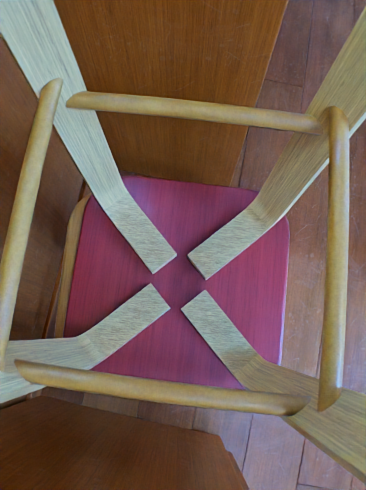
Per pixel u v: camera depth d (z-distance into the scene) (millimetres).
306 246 1035
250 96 650
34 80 294
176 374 517
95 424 788
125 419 898
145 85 680
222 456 746
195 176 1018
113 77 674
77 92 337
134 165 1028
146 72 643
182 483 551
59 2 518
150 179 575
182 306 536
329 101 305
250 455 925
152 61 613
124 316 516
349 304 1003
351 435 204
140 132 850
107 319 515
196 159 922
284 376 378
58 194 854
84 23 553
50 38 272
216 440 875
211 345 509
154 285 542
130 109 338
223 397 284
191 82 647
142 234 540
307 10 1202
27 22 248
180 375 516
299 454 924
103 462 569
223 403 283
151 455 660
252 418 944
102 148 434
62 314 551
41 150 295
